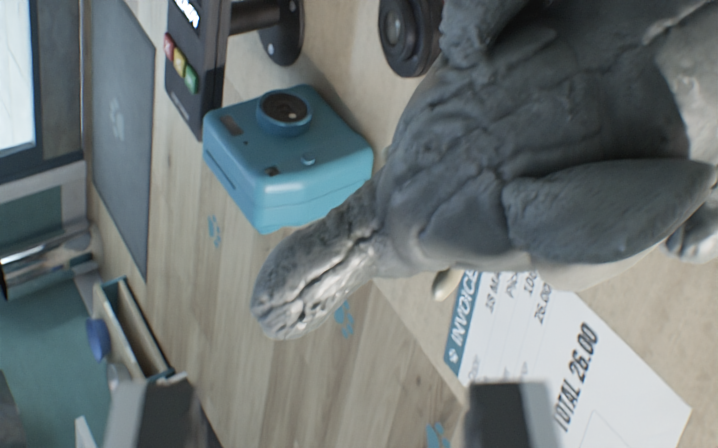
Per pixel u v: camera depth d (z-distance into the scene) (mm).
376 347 2277
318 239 445
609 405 614
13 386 3808
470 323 726
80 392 3855
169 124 3156
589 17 398
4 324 4016
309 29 844
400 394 2226
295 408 2757
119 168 3709
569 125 374
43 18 3609
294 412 2768
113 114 3633
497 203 377
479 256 401
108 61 3553
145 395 151
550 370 657
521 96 379
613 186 350
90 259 4109
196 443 157
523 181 370
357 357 2369
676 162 355
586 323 616
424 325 783
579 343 626
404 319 808
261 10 858
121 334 3694
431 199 391
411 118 401
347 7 784
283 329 447
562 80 380
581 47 387
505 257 405
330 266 441
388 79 754
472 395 153
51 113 3875
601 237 344
